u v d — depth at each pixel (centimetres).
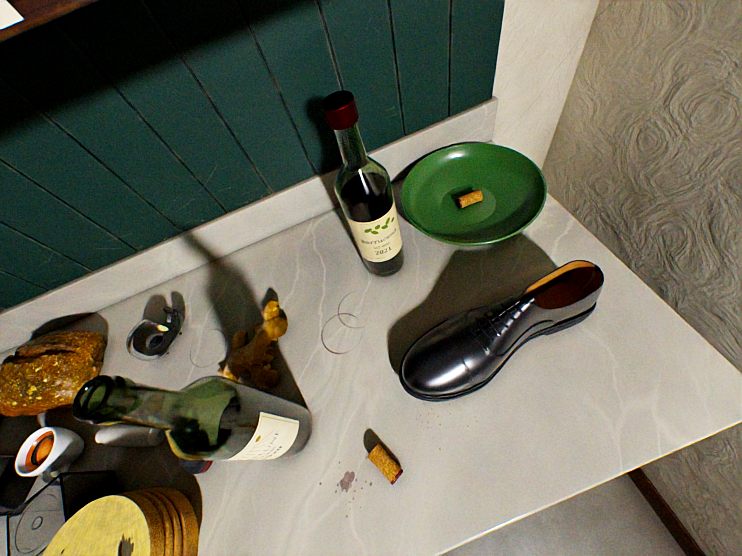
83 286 59.3
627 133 57.4
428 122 57.9
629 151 58.4
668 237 58.2
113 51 35.8
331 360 48.8
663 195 55.8
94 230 52.0
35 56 34.0
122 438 46.5
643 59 49.9
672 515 90.8
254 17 37.7
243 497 41.7
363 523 37.5
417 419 41.9
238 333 51.3
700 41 42.5
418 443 40.5
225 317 57.6
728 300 52.9
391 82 49.7
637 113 54.2
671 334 40.5
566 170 75.2
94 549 33.5
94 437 51.0
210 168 50.5
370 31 43.1
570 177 74.9
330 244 61.1
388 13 42.2
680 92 47.1
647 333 41.2
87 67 36.1
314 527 38.3
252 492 41.8
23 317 60.2
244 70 41.6
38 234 49.3
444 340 40.4
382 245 46.1
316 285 56.8
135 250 58.0
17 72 34.5
